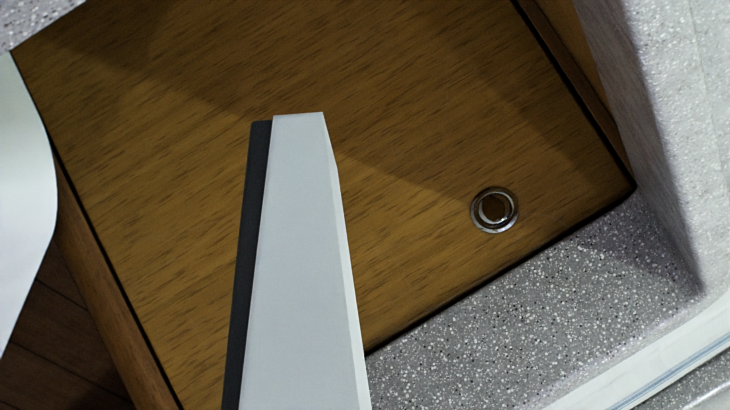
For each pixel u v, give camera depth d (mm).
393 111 1371
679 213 1078
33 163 813
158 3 1450
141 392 1362
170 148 1408
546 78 1349
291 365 125
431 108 1364
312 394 123
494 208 1325
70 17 1467
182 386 1348
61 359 2711
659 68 836
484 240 1324
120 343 1377
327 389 123
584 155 1324
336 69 1393
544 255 1294
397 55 1384
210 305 1361
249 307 131
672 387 1569
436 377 1287
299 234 133
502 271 1317
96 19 1460
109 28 1455
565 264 1288
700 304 1258
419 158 1355
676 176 992
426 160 1353
